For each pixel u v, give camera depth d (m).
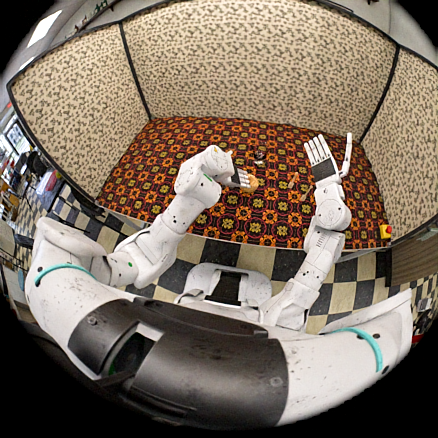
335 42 0.432
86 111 0.533
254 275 0.797
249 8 0.409
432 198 0.217
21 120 0.153
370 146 0.752
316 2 0.267
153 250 0.352
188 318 0.083
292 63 0.628
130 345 0.051
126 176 0.789
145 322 0.058
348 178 0.707
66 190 1.697
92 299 0.056
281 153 0.822
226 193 0.699
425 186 0.272
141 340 0.070
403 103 0.363
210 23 0.507
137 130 1.015
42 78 0.186
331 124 0.871
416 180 0.339
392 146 0.529
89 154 0.630
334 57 0.509
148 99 0.986
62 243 0.101
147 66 0.746
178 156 0.845
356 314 0.086
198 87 0.870
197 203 0.371
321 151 0.427
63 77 0.307
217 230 0.605
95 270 0.171
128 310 0.063
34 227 1.248
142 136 0.990
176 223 0.359
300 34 0.472
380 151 0.658
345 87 0.624
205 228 0.612
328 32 0.399
